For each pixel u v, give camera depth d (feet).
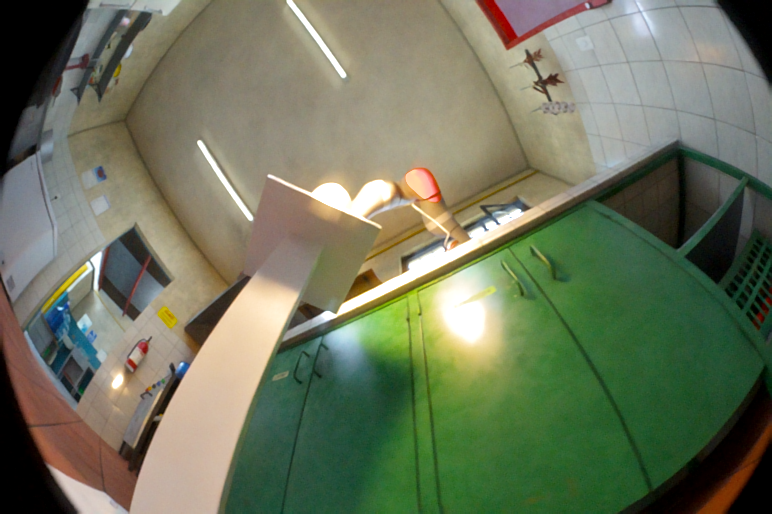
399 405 1.524
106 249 7.149
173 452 0.477
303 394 2.073
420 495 0.947
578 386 0.997
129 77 3.682
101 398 2.615
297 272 1.727
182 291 7.452
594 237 1.679
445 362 1.631
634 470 0.483
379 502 0.983
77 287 5.787
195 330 7.294
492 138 7.335
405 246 7.954
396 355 1.927
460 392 1.382
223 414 0.745
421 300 2.333
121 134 5.311
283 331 1.425
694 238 0.985
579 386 0.993
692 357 0.610
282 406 2.049
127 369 3.960
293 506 1.088
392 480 1.083
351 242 2.177
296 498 1.145
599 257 1.510
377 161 7.715
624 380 0.844
